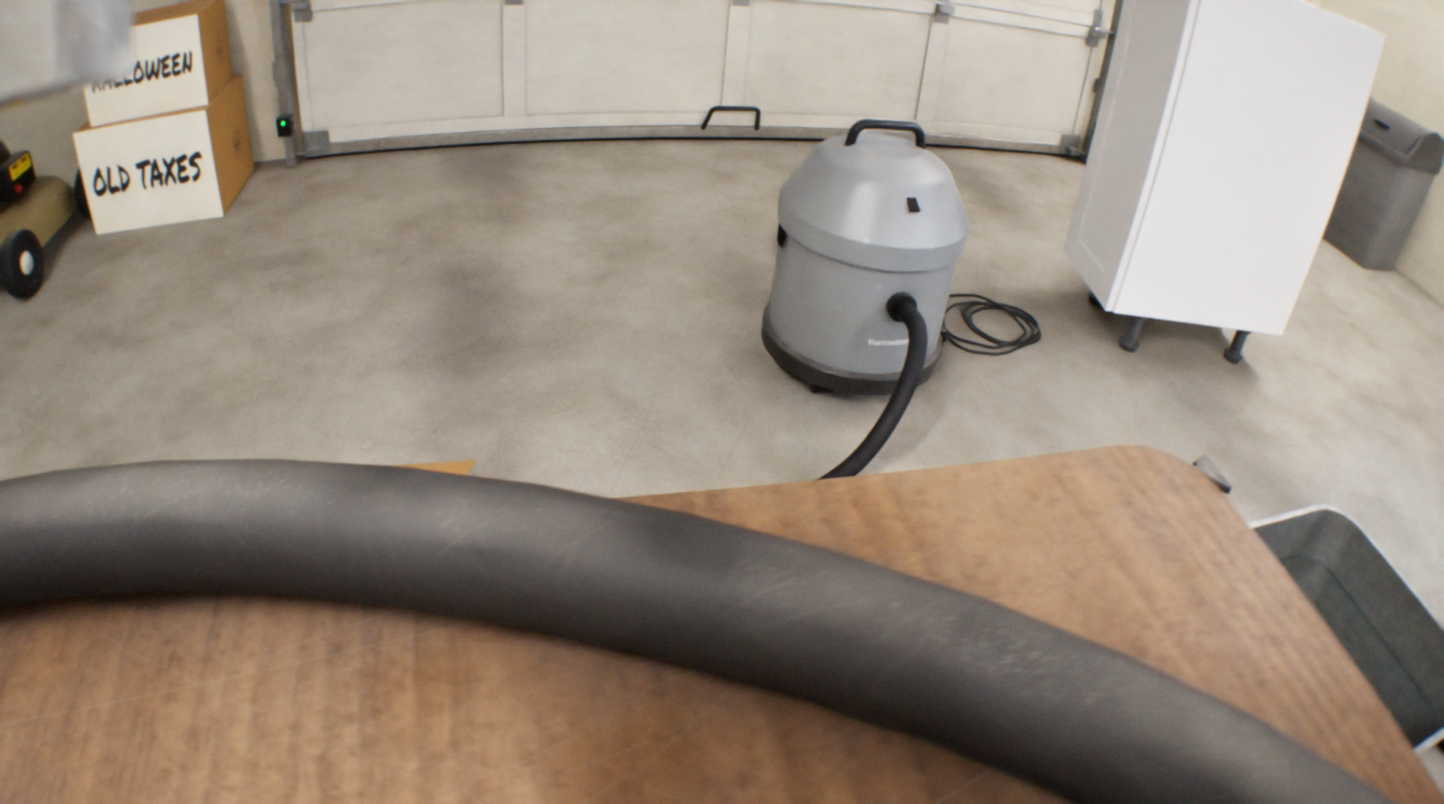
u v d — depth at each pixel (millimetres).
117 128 1788
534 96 2448
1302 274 1606
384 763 154
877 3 2469
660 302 1779
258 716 158
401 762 155
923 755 167
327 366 1504
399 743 159
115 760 139
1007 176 2665
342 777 150
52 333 1520
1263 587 210
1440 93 2220
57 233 1937
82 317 1582
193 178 1943
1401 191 2278
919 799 158
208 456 1264
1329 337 1977
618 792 156
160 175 1905
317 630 180
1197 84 1381
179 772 142
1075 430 1515
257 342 1552
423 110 2391
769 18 2447
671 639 168
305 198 2141
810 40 2515
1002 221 2326
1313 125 1397
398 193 2182
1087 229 1803
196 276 1759
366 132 2379
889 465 1397
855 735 171
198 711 155
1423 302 2337
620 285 1827
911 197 1303
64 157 2154
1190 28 1318
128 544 161
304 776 148
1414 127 2196
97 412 1319
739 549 170
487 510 174
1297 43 1300
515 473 1312
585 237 2010
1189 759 132
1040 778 149
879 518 229
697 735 169
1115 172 1656
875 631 158
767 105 2623
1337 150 1422
